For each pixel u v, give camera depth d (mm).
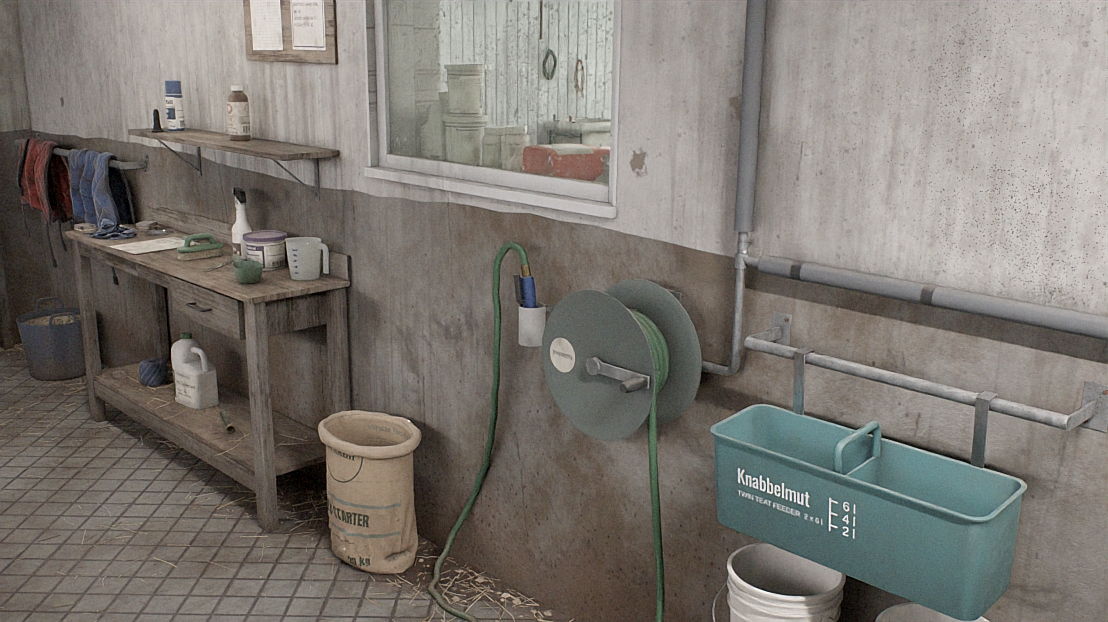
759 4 2306
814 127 2317
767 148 2412
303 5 3636
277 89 3874
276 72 3858
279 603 3258
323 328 3930
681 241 2640
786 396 2492
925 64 2113
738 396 2594
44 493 4009
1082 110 1918
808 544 2134
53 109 5471
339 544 3460
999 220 2061
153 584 3360
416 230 3414
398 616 3192
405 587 3362
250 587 3350
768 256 2414
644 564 2931
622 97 2696
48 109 5521
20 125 5710
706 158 2540
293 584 3372
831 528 2080
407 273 3490
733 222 2516
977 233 2097
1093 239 1943
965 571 1889
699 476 2730
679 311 2593
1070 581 2082
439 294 3386
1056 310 1968
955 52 2066
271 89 3904
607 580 3051
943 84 2094
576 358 2648
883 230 2241
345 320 3768
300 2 3646
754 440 2373
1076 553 2064
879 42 2174
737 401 2599
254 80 3979
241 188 4190
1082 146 1929
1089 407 1955
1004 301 2035
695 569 2797
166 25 4411
